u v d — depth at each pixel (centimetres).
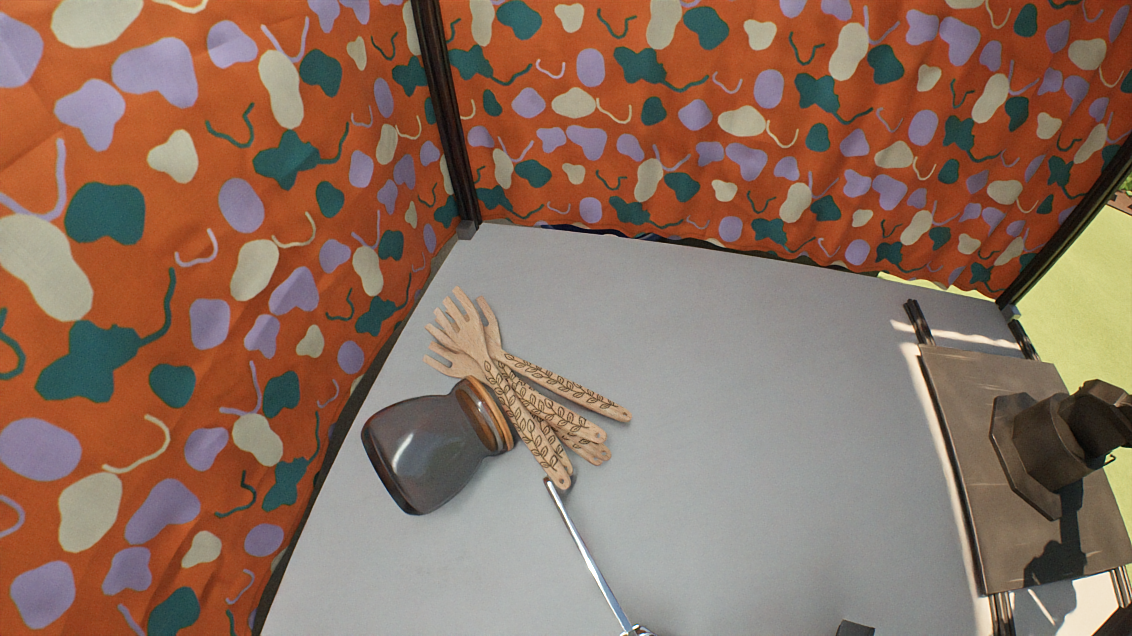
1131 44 21.2
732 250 147.8
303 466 37.4
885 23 35.1
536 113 56.0
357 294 46.5
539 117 56.6
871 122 45.9
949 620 26.7
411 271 57.8
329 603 30.2
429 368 51.4
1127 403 20.5
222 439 26.3
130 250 17.8
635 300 60.0
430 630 29.9
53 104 10.4
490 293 60.9
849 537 35.3
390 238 51.1
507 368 47.9
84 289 14.3
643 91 49.8
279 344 34.9
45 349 11.6
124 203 16.9
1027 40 28.8
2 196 8.4
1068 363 148.0
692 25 42.3
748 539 36.4
